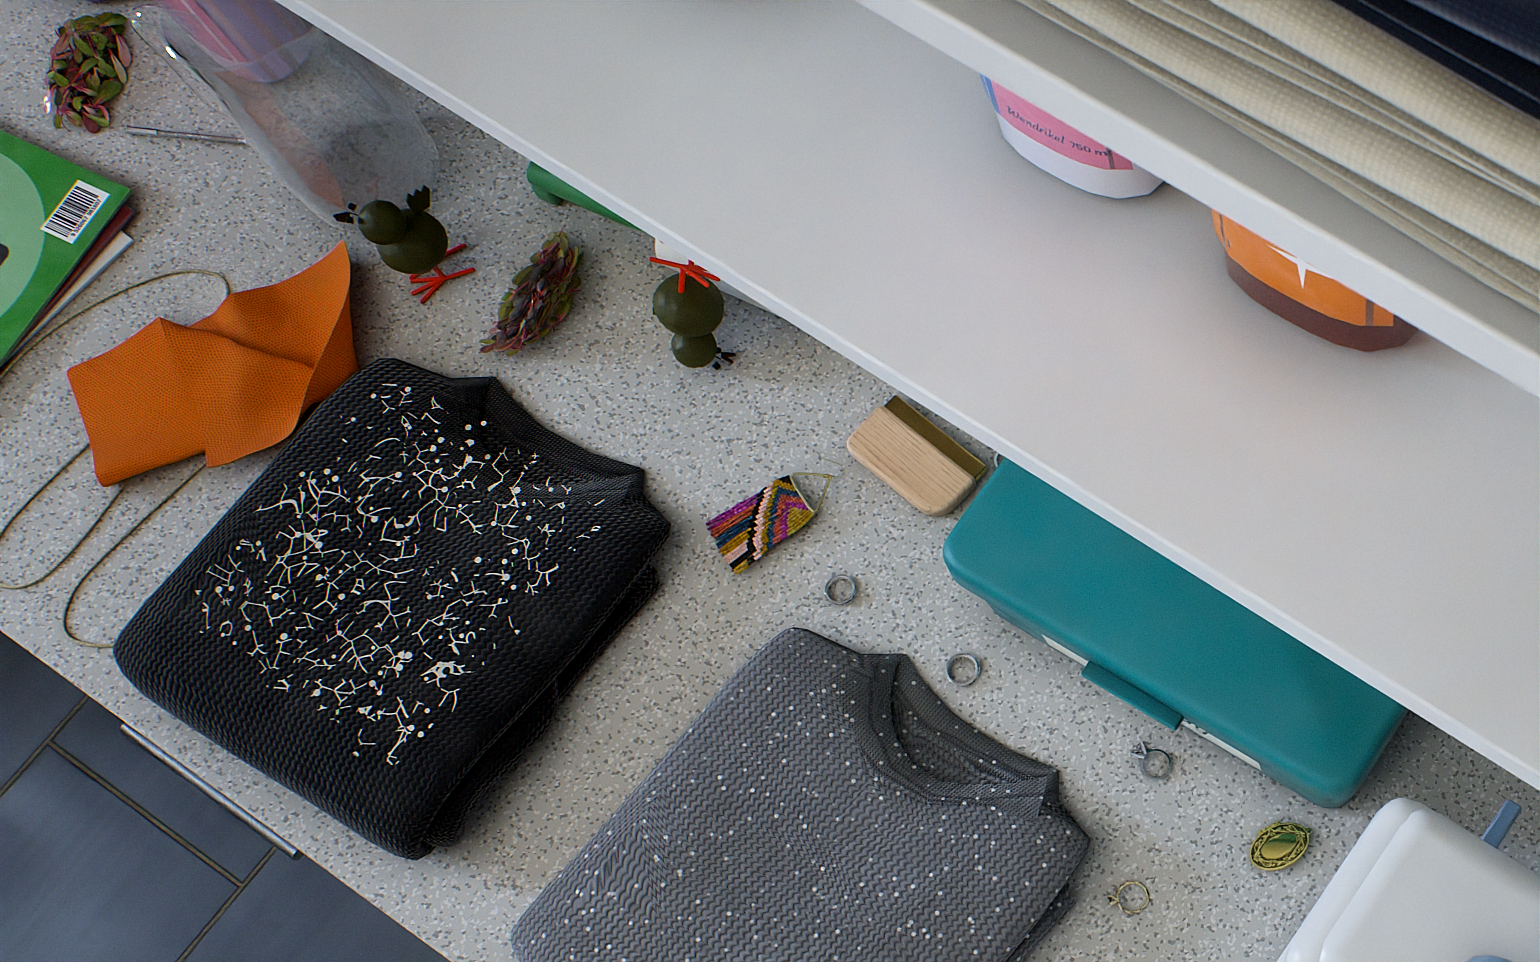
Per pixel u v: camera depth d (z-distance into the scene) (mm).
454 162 1413
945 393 837
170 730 1280
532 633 1257
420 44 898
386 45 898
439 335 1369
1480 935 930
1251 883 1235
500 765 1237
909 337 846
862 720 1248
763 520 1314
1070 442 829
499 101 887
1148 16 486
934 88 886
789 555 1312
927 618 1296
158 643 1241
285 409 1346
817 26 897
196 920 2158
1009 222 863
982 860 1208
